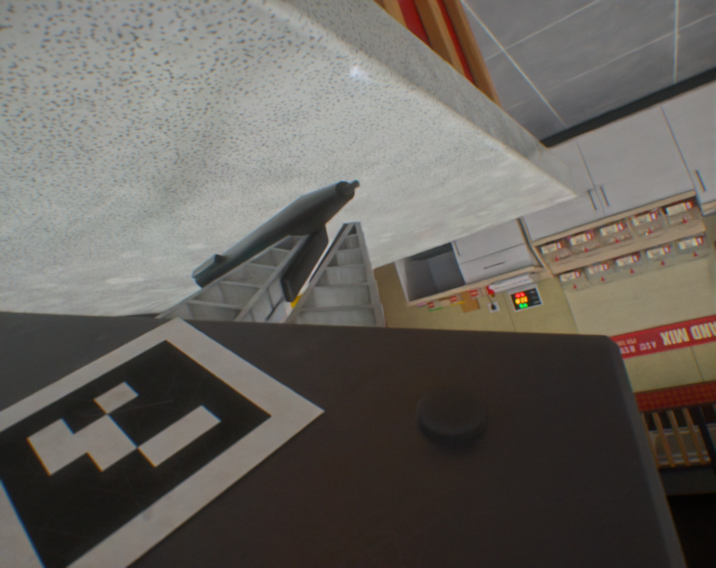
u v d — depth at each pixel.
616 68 2.315
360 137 0.203
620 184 2.881
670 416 3.324
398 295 4.363
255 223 0.286
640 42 2.098
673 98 2.721
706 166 2.645
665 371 3.296
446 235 0.513
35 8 0.094
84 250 0.251
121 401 0.051
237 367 0.054
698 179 2.669
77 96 0.126
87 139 0.148
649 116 2.775
